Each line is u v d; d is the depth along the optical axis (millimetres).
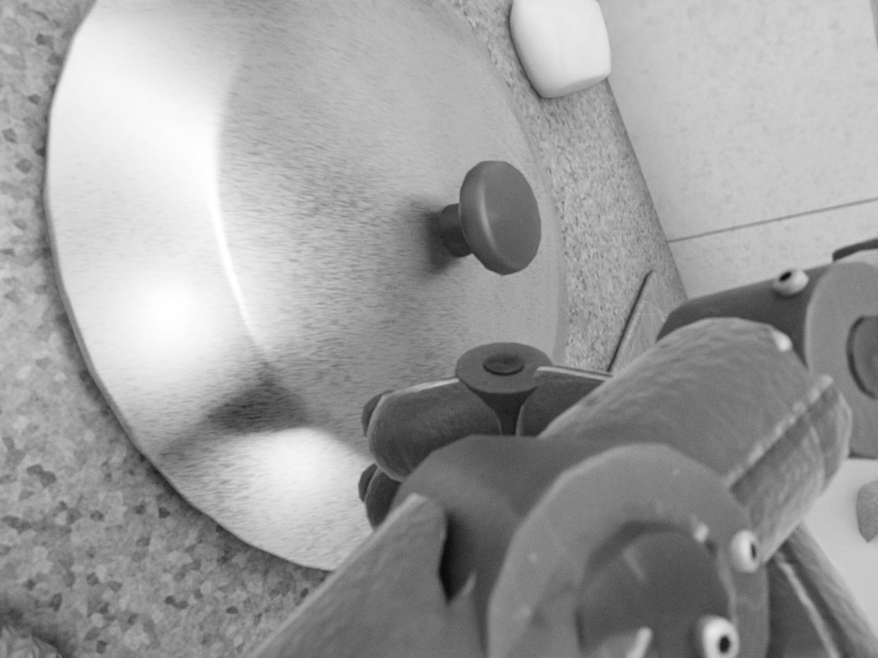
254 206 131
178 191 122
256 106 135
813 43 295
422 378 166
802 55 301
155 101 122
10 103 114
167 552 130
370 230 154
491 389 83
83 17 126
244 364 129
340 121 151
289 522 142
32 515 111
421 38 184
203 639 134
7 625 103
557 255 242
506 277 201
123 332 117
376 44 167
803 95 313
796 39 297
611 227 338
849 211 340
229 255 126
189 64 127
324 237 144
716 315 57
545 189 243
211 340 125
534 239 169
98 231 115
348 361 147
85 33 118
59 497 115
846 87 301
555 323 234
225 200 127
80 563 116
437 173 175
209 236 124
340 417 145
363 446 150
